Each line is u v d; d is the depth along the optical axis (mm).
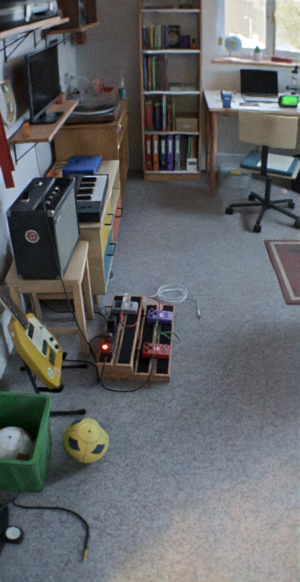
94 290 2500
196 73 3711
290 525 1500
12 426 1830
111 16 3471
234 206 3434
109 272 2672
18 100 2310
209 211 3530
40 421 1803
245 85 3585
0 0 1106
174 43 3511
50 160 3053
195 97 3833
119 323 2299
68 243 2077
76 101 2770
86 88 3845
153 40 3354
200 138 3776
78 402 2034
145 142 3951
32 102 2136
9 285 2019
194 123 3738
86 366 2195
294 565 1353
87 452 1674
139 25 3257
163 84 3779
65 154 3045
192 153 3889
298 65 3628
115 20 3492
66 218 2023
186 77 3735
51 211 1805
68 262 2074
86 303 2444
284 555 1396
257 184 3954
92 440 1682
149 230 3300
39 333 1952
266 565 1370
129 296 2522
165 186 3930
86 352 2259
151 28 3297
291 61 3656
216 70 3716
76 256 2164
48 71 2341
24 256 1933
